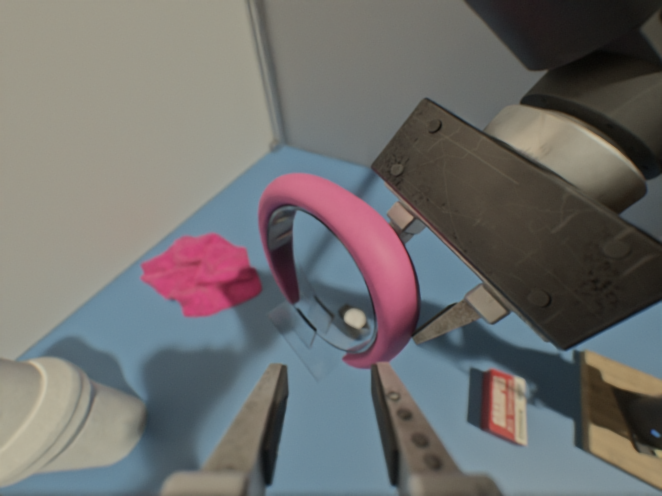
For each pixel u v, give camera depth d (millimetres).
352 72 640
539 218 95
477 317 125
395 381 81
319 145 851
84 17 407
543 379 417
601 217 84
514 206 100
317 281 557
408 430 64
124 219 566
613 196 92
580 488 336
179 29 527
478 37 483
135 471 373
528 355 440
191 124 622
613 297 81
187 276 555
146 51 492
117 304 550
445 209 117
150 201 602
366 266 132
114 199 535
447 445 371
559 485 339
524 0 81
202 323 512
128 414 376
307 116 796
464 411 396
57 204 459
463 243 111
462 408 398
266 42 690
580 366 423
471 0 92
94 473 374
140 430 397
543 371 424
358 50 599
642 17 73
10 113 377
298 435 389
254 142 825
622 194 92
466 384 418
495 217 104
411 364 442
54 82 404
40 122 406
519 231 98
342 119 743
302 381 435
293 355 463
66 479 372
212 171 724
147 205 599
